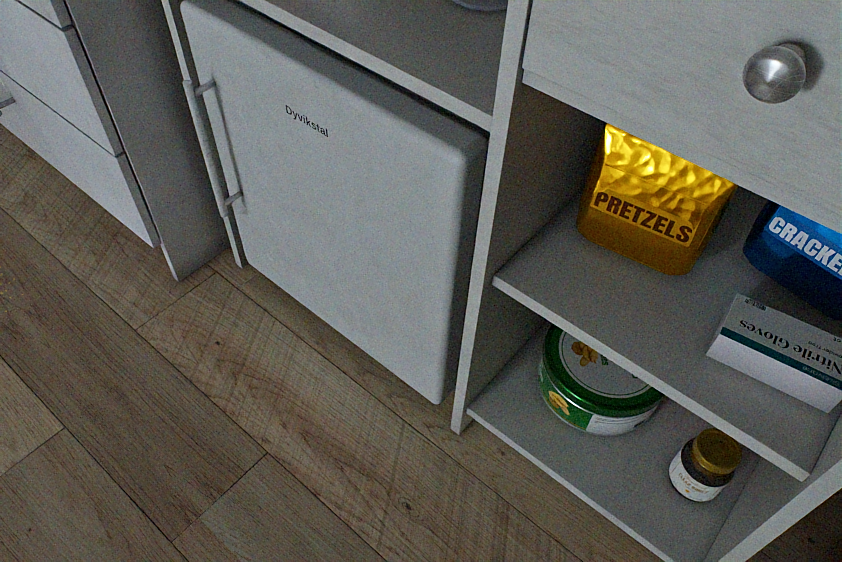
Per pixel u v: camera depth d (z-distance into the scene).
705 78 0.445
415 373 1.009
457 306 0.856
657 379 0.685
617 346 0.708
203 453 1.021
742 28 0.410
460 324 0.903
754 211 0.846
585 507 0.981
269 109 0.834
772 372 0.667
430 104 0.726
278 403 1.079
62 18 0.824
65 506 0.963
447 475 1.007
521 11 0.507
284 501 0.976
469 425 1.062
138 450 1.021
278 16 0.732
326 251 0.964
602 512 0.909
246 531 0.947
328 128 0.770
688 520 0.893
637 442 0.965
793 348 0.663
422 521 0.962
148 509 0.964
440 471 1.011
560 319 0.734
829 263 0.699
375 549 0.935
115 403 1.072
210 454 1.020
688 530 0.885
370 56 0.669
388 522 0.960
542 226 0.817
